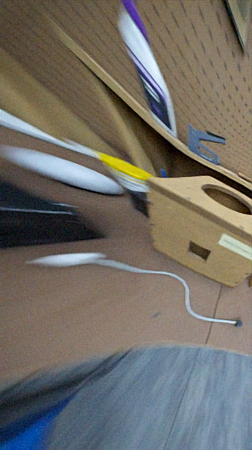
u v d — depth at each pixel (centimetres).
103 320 16.3
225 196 42.9
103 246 22.0
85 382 19.4
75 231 20.4
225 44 37.1
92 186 29.1
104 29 41.4
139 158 42.2
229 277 28.7
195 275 29.3
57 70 48.0
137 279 20.1
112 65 43.8
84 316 16.3
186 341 17.6
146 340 16.2
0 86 35.1
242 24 35.6
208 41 37.5
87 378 19.5
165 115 38.7
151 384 56.6
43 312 16.1
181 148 36.5
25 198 18.5
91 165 38.6
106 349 15.3
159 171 50.9
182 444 55.5
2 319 15.7
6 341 15.0
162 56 40.2
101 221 25.6
